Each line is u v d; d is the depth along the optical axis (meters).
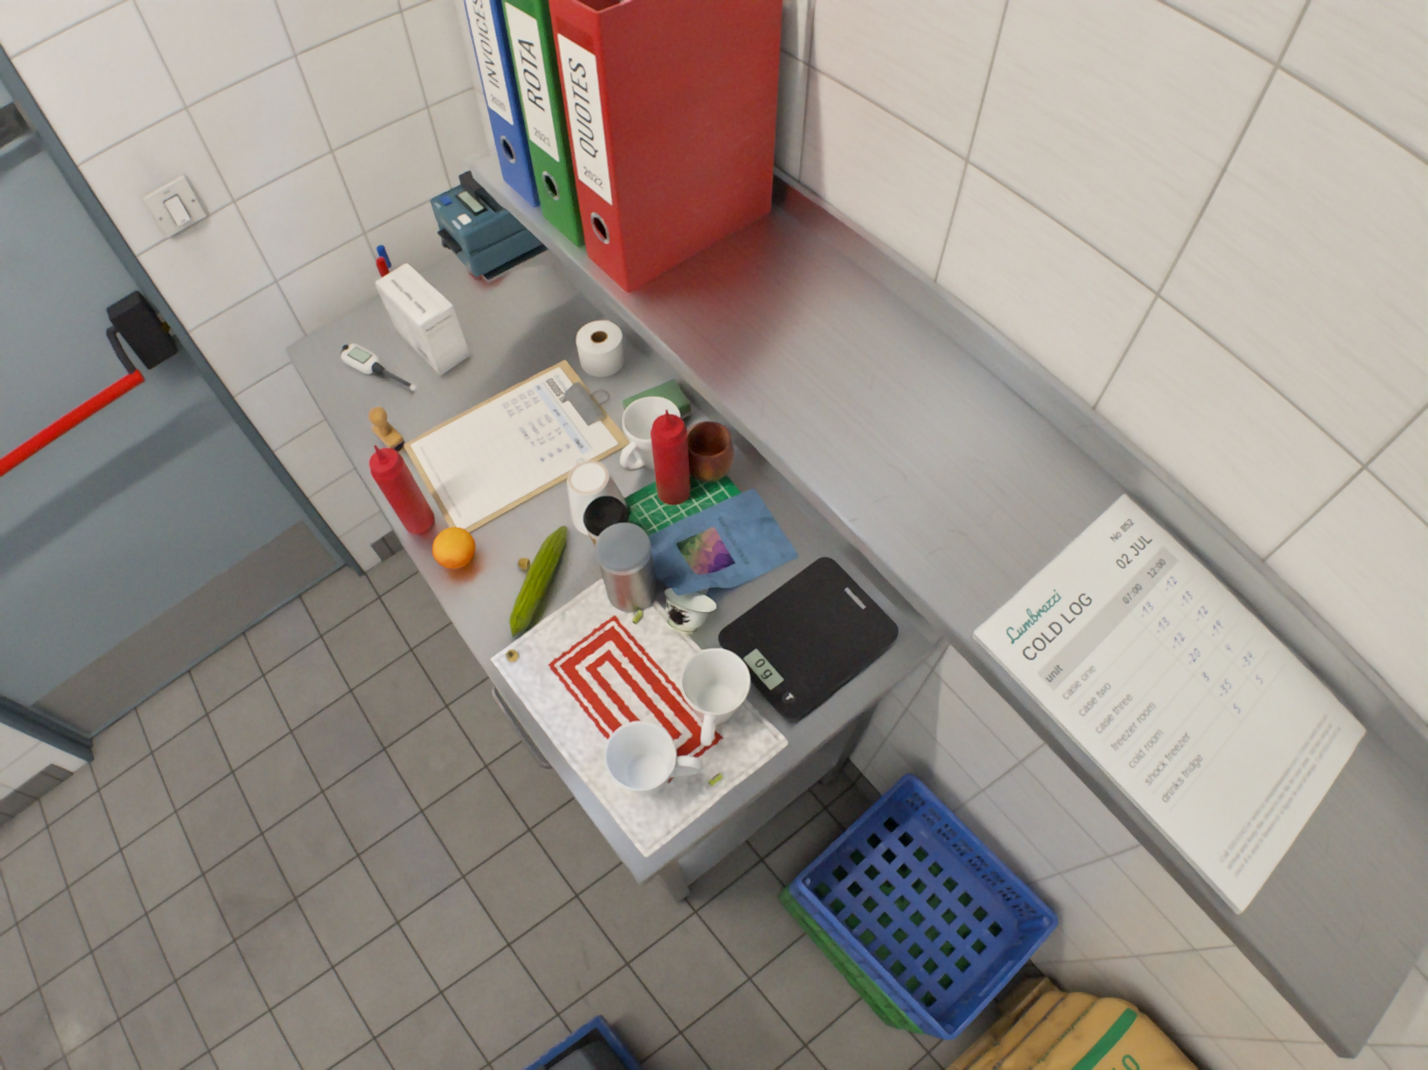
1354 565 0.536
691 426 1.369
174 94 1.052
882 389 0.744
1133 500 0.686
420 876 1.830
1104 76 0.491
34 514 1.419
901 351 0.768
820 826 1.906
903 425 0.723
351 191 1.403
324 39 1.154
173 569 1.798
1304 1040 0.900
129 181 1.097
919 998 1.401
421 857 1.853
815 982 1.723
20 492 1.363
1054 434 0.721
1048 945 1.511
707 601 1.185
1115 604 0.631
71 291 1.193
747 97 0.716
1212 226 0.493
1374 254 0.407
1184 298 0.547
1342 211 0.410
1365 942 0.491
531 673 1.148
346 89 1.247
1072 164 0.559
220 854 1.829
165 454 1.571
